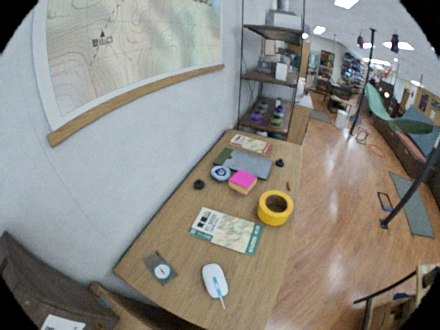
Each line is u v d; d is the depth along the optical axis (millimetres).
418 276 245
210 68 614
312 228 1381
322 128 3094
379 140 2936
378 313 415
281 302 890
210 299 336
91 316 154
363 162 2197
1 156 92
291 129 1749
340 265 1037
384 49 2186
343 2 1131
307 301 858
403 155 2097
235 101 1052
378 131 3401
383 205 1460
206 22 479
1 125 83
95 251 321
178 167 638
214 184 662
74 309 123
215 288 340
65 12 102
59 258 213
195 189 640
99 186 321
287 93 1532
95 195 313
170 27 350
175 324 446
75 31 145
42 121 163
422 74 1626
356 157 2305
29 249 140
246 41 930
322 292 888
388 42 1557
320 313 750
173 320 514
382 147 2667
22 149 134
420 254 727
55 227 212
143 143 431
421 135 1855
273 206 575
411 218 1178
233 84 936
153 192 528
